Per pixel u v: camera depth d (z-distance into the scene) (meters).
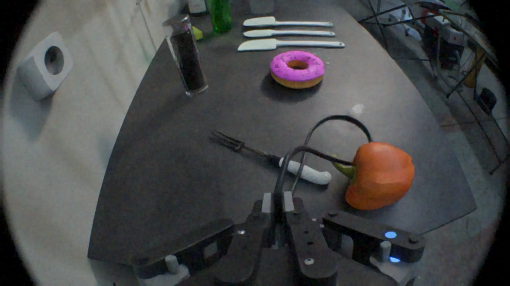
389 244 0.075
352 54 0.480
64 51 0.205
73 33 0.259
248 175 0.320
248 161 0.335
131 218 0.296
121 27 0.413
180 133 0.386
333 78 0.429
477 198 0.979
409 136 0.323
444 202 0.244
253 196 0.300
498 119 1.322
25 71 0.155
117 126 0.410
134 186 0.330
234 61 0.504
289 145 0.343
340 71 0.442
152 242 0.272
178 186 0.322
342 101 0.387
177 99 0.445
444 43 1.630
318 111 0.378
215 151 0.353
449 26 1.510
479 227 0.858
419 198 0.258
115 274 0.314
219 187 0.314
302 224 0.097
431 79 1.750
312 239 0.083
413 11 2.491
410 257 0.067
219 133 0.374
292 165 0.306
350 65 0.453
